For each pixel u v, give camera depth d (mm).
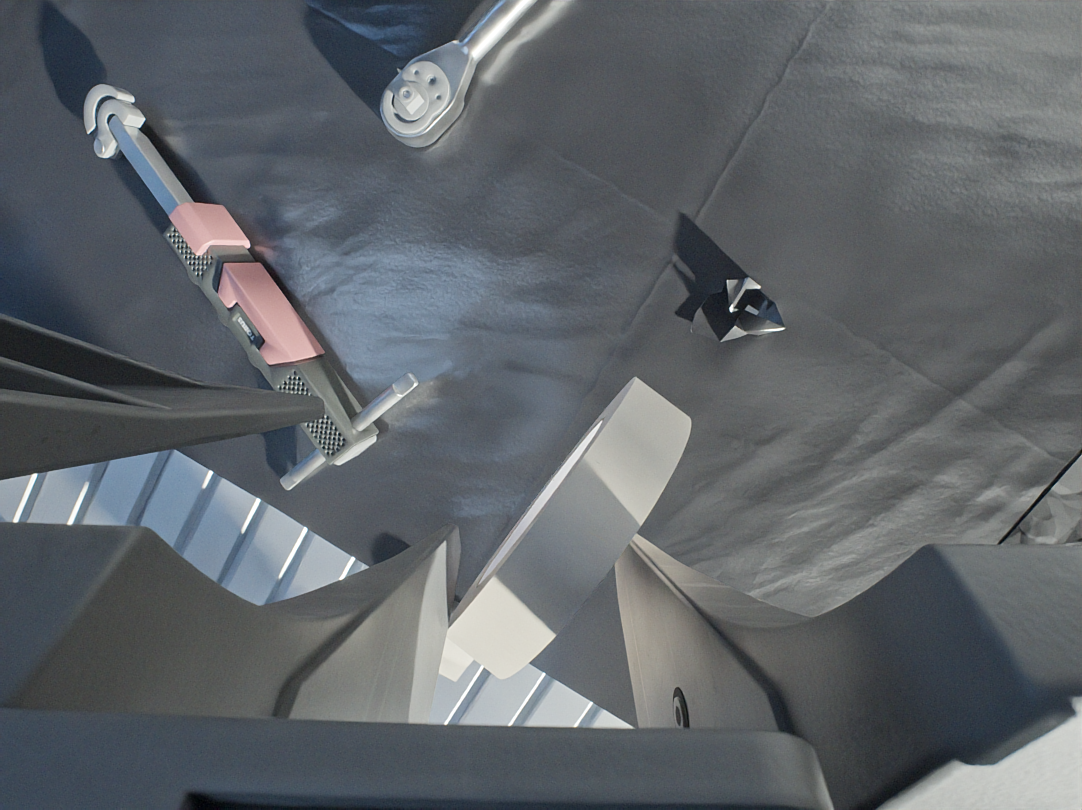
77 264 399
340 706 68
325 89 368
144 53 374
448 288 379
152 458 415
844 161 347
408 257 378
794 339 362
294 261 385
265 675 51
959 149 341
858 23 335
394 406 393
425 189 371
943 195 345
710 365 370
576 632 404
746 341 364
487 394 386
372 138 369
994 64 333
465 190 369
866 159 346
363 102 366
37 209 396
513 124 361
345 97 367
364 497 404
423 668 111
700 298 365
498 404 386
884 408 365
